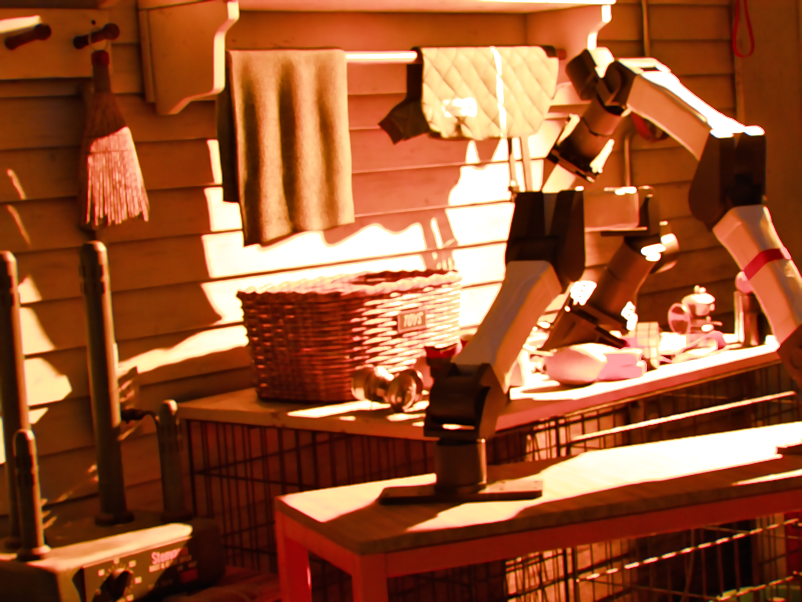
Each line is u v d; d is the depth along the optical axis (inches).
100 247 99.06
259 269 115.84
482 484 84.94
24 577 91.09
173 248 110.84
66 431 104.99
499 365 86.47
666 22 148.95
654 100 100.70
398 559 78.29
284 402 107.33
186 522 99.04
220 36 104.31
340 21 119.80
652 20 147.52
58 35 103.16
